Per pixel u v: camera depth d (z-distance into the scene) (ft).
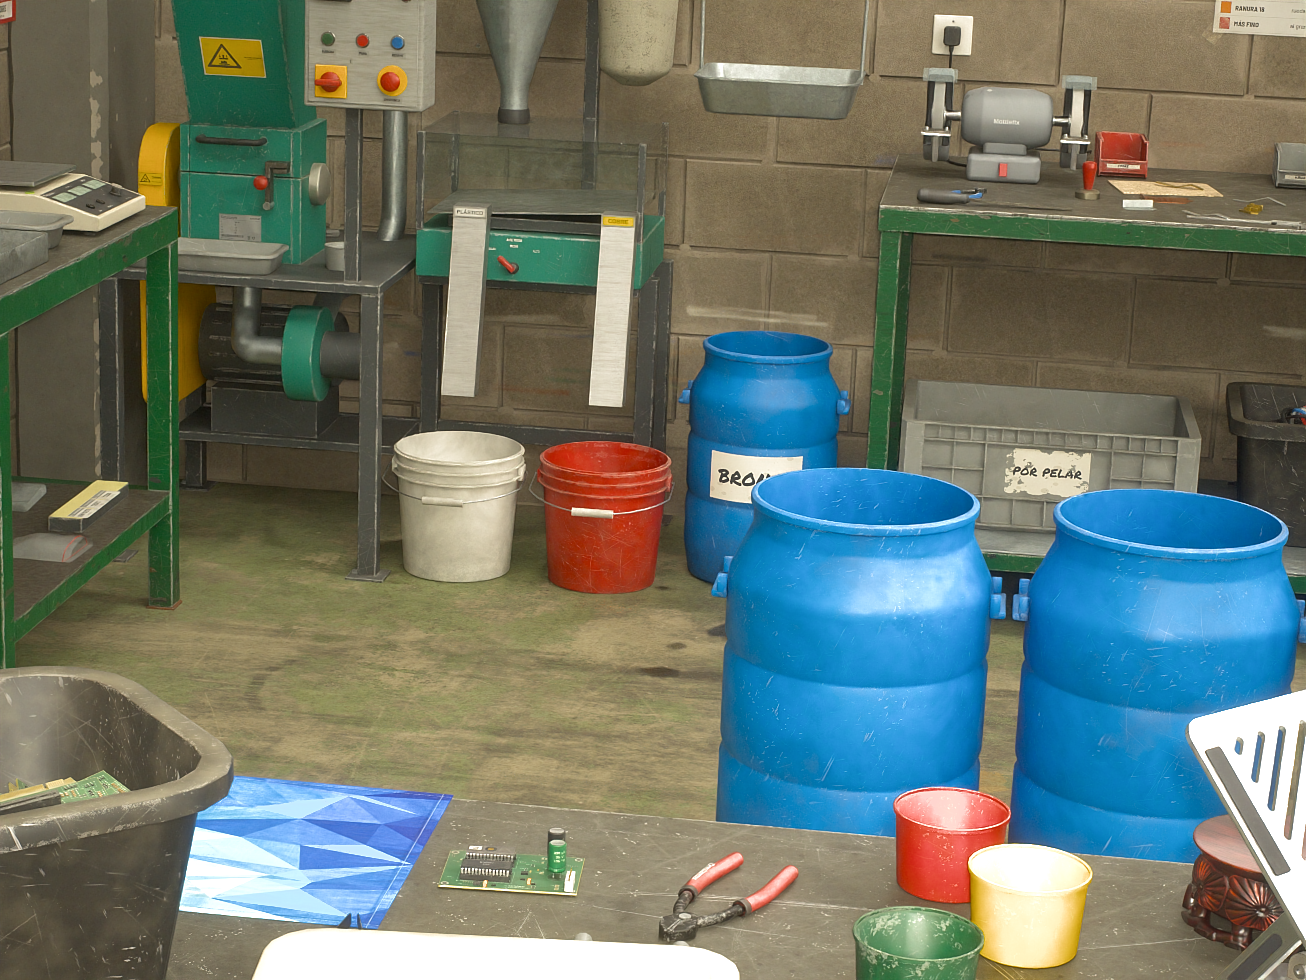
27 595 15.421
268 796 7.000
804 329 20.068
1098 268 19.657
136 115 19.803
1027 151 18.625
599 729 15.988
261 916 6.283
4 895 5.375
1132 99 19.326
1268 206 17.847
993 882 6.361
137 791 5.462
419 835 6.788
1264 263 19.487
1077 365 19.856
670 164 19.894
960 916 5.956
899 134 19.622
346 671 16.811
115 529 16.771
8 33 19.074
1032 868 6.371
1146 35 19.204
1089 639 12.897
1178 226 17.051
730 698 13.489
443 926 6.276
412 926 6.270
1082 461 18.116
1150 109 19.338
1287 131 19.236
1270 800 13.267
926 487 13.844
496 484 18.518
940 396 19.366
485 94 19.956
